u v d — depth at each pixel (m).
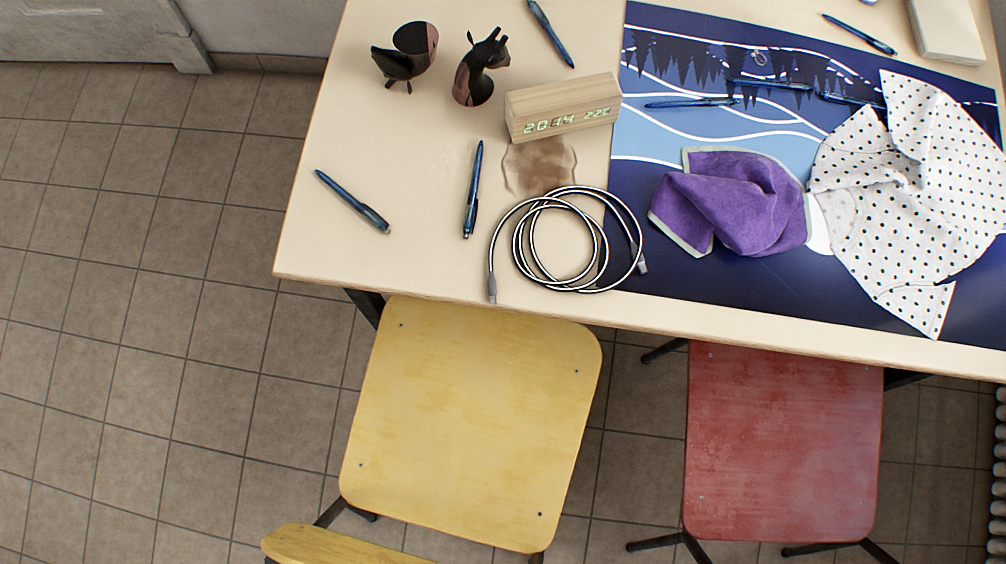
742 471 1.178
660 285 0.948
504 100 1.017
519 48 1.039
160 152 1.824
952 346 0.928
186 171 1.809
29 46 1.822
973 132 1.009
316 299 1.722
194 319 1.711
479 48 0.947
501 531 1.157
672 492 1.610
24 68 1.912
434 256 0.961
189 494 1.606
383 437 1.195
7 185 1.811
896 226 0.956
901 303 0.939
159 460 1.625
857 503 1.160
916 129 1.001
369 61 1.035
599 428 1.647
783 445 1.188
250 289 1.729
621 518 1.597
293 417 1.653
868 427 1.193
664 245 0.961
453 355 1.229
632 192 0.980
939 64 1.045
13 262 1.751
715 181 0.944
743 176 0.961
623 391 1.668
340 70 1.032
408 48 0.922
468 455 1.188
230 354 1.689
